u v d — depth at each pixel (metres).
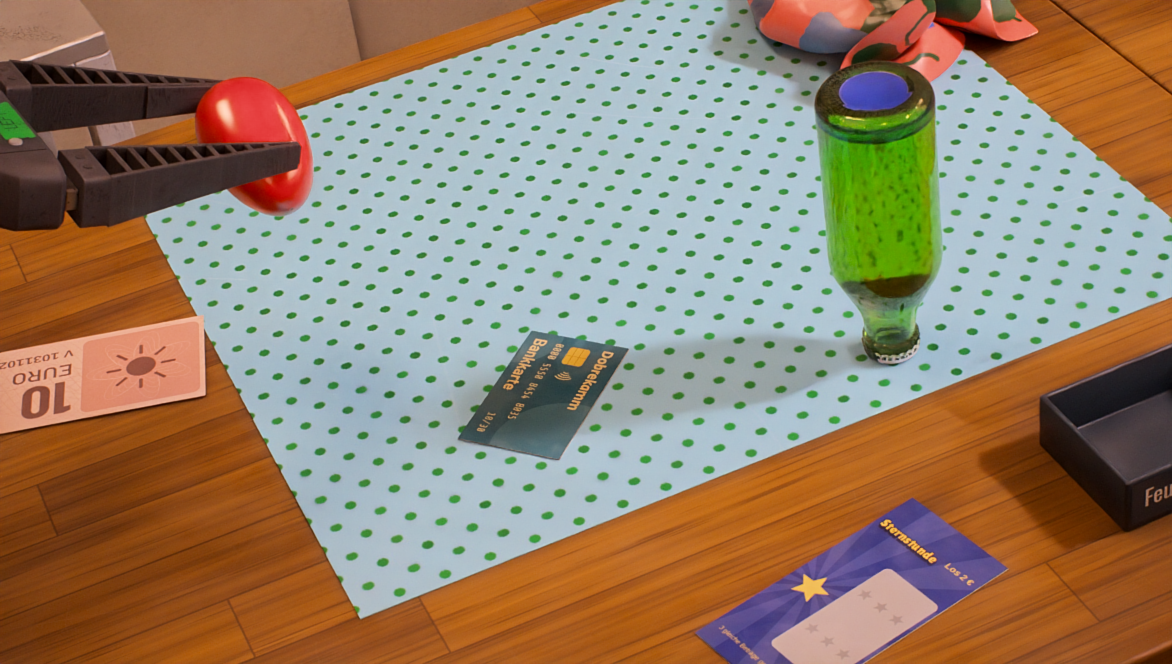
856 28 1.325
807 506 1.073
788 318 1.180
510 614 1.041
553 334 1.190
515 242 1.258
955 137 1.286
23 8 1.631
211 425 1.168
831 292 1.192
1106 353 1.132
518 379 1.166
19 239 1.316
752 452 1.105
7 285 1.283
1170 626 0.990
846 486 1.080
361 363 1.192
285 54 2.529
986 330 1.155
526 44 1.414
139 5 2.425
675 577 1.047
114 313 1.251
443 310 1.218
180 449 1.157
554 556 1.067
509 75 1.389
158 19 2.443
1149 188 1.230
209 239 1.293
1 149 0.996
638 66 1.380
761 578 1.040
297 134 1.094
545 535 1.077
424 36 2.614
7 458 1.167
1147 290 1.164
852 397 1.127
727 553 1.055
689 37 1.398
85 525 1.121
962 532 1.048
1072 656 0.983
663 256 1.233
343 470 1.129
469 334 1.200
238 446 1.153
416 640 1.036
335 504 1.111
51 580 1.094
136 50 2.452
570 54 1.399
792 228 1.238
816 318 1.177
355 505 1.109
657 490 1.092
